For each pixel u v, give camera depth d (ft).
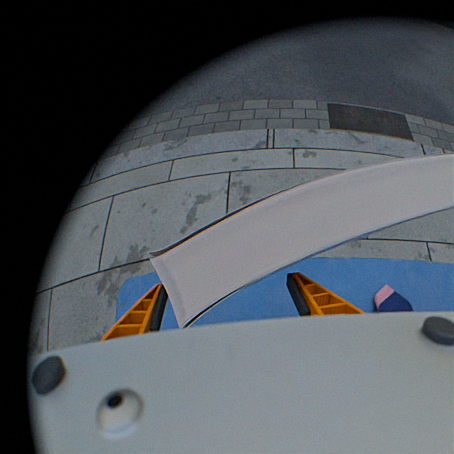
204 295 0.280
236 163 3.607
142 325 0.239
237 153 3.614
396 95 4.929
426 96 5.278
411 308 1.576
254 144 3.715
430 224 4.757
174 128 3.160
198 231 0.265
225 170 3.540
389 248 4.419
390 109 4.799
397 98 4.924
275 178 3.834
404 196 0.342
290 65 4.038
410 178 0.339
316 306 0.326
